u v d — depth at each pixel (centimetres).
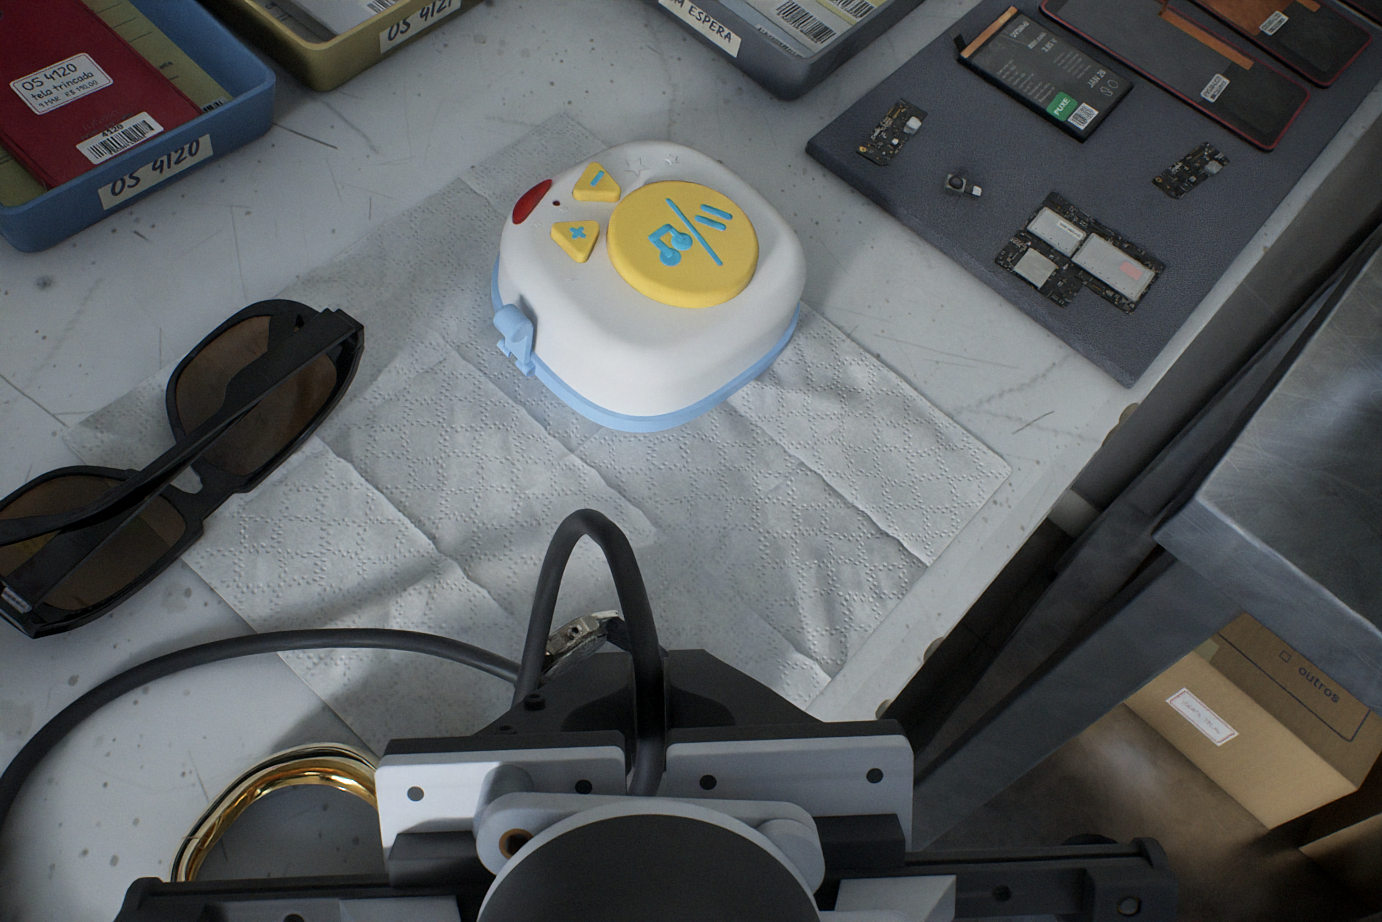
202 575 42.1
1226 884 111.6
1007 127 60.3
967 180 57.9
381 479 45.2
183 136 48.6
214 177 51.1
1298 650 52.9
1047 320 54.6
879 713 44.5
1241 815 115.4
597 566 45.0
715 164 50.9
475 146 54.5
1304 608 51.3
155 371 46.0
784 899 17.7
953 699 139.5
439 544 44.4
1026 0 65.7
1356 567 51.1
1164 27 66.3
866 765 21.2
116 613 41.2
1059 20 65.0
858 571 47.0
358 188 52.2
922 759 112.5
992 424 51.8
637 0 61.4
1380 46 69.4
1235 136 63.1
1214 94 64.1
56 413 44.4
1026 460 51.2
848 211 56.6
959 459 50.5
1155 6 67.1
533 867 18.0
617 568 28.6
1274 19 68.5
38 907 36.3
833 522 47.9
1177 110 63.3
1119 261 56.7
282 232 50.3
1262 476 52.6
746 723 24.3
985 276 55.3
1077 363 54.4
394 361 47.9
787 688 43.9
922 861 21.1
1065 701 71.5
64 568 37.6
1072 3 65.9
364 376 47.3
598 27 59.9
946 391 52.3
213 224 49.9
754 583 45.9
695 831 18.1
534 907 17.0
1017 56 62.5
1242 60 66.1
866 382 51.6
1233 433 55.4
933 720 137.7
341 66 53.6
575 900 16.6
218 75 53.2
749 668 44.1
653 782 28.3
